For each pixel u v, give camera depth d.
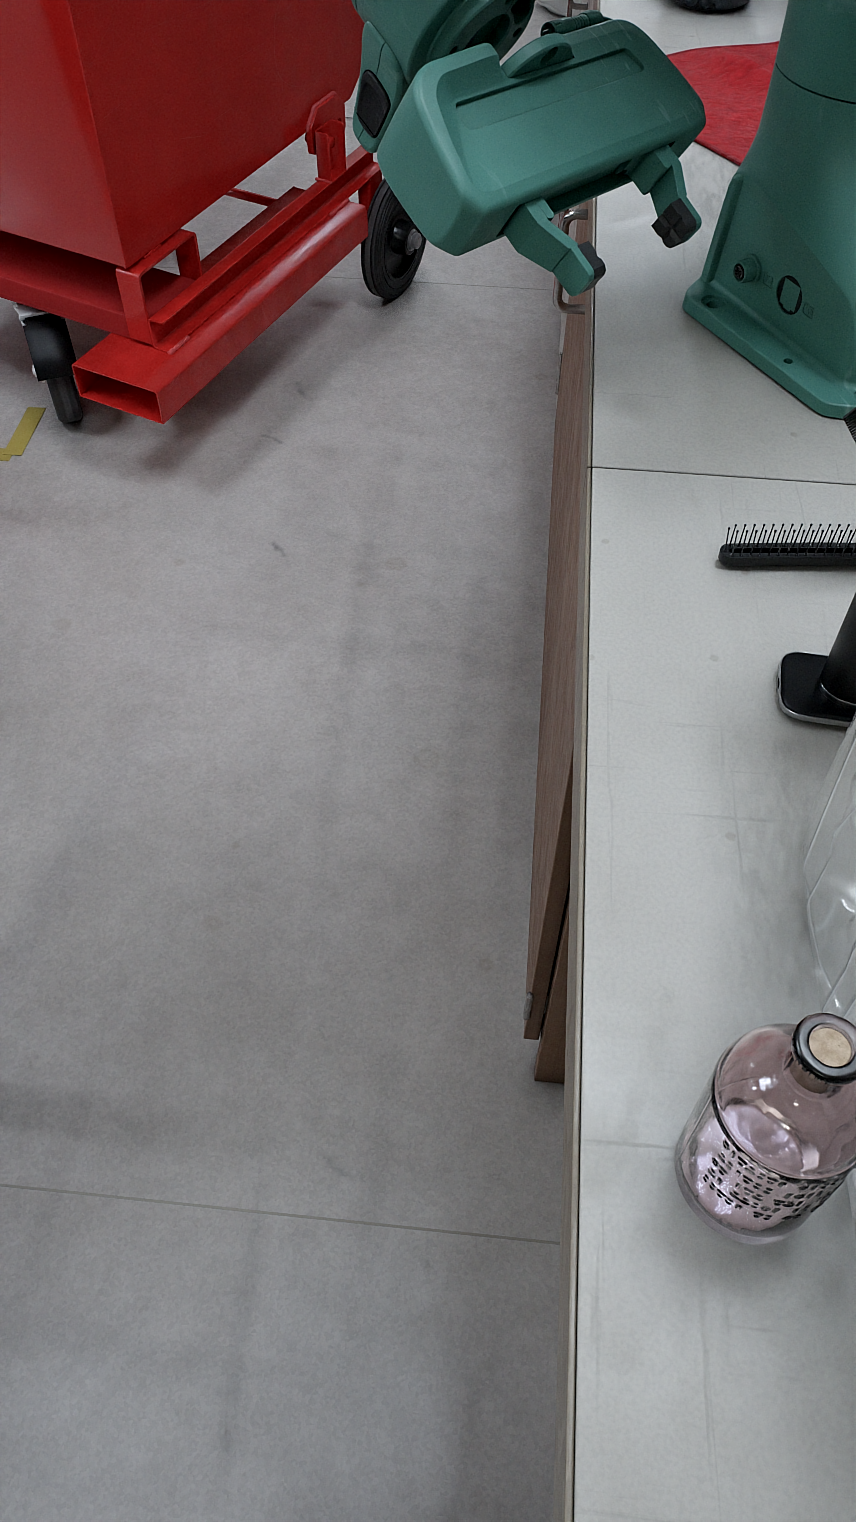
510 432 2.165
